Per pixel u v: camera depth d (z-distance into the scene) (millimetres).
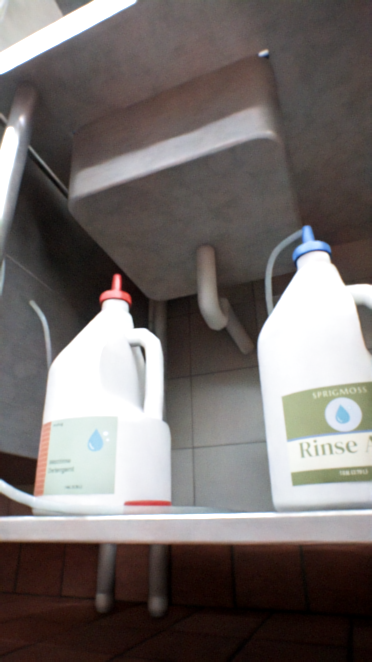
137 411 463
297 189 933
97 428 431
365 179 906
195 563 946
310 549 867
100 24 583
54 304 829
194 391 1124
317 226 1051
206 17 611
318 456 333
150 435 453
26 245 777
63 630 711
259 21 617
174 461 1066
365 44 648
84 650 603
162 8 600
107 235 797
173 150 647
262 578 882
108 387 471
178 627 724
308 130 791
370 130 791
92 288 983
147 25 620
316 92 720
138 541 300
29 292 762
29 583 1090
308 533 259
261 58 659
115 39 638
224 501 976
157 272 916
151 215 746
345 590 814
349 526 252
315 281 427
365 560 821
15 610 882
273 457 378
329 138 808
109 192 693
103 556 897
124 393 503
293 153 841
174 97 697
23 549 1138
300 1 593
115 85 706
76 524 325
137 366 551
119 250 841
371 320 1009
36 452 705
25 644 629
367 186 925
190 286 971
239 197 707
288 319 397
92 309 967
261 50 655
